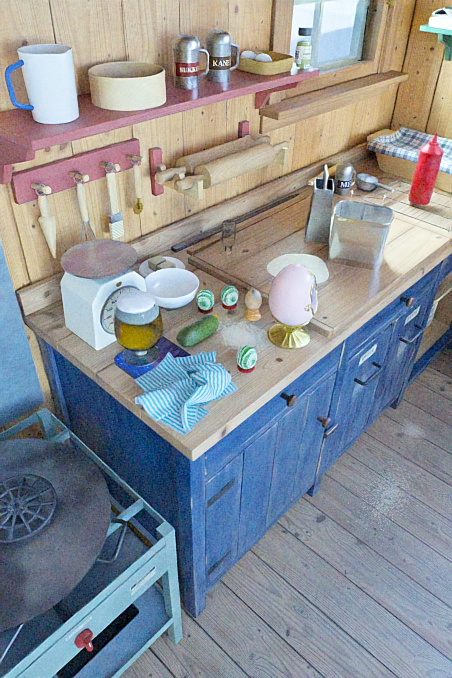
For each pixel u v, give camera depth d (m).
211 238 1.648
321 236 1.598
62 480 1.196
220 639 1.501
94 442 1.494
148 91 1.097
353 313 1.334
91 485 1.187
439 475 1.968
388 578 1.653
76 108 1.034
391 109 2.299
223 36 1.254
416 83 2.196
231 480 1.283
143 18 1.227
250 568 1.669
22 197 1.184
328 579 1.647
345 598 1.601
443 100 2.152
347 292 1.406
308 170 1.976
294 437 1.478
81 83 1.188
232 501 1.352
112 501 1.335
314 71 1.451
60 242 1.338
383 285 1.438
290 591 1.614
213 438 1.045
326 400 1.538
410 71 2.191
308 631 1.523
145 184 1.462
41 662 0.974
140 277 1.222
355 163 2.220
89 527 1.106
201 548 1.332
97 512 1.134
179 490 1.187
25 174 1.165
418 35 2.106
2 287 1.238
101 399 1.305
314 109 1.859
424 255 1.574
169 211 1.576
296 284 1.146
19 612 0.966
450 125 2.178
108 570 1.193
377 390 1.895
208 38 1.260
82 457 1.248
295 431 1.463
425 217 1.831
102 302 1.168
